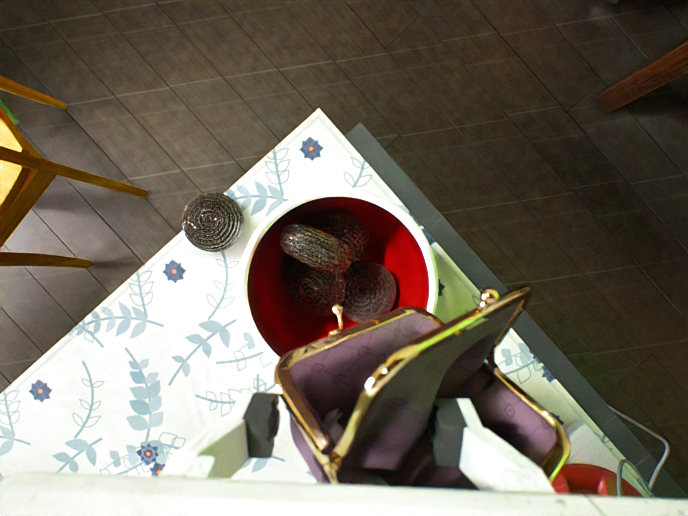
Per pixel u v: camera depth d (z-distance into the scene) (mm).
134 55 1275
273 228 374
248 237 470
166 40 1273
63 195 1291
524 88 1272
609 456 461
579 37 1265
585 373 1302
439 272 470
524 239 1288
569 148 1278
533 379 474
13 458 480
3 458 481
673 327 1295
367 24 1268
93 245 1297
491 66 1270
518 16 1263
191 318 473
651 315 1294
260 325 362
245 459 125
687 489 1314
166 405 477
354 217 392
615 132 1274
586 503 84
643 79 1086
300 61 1272
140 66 1276
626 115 1272
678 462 1311
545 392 474
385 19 1267
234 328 474
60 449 480
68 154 1286
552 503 84
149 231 1294
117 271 1299
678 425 1306
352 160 466
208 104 1279
